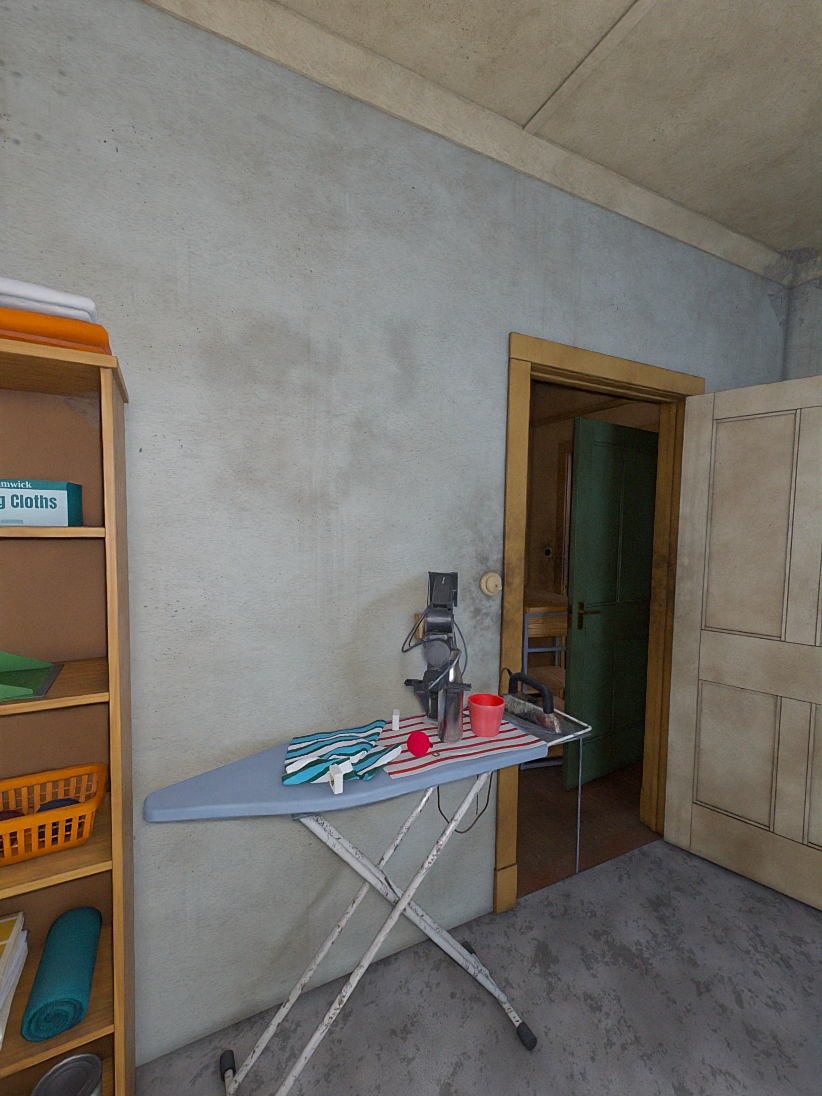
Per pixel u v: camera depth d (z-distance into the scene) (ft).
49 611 3.714
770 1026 4.742
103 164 3.767
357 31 4.241
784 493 6.254
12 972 3.401
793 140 5.362
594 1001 4.933
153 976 4.311
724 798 6.855
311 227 4.504
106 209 3.792
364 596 4.984
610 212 6.175
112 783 3.142
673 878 6.668
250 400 4.357
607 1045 4.527
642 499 9.504
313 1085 4.170
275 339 4.421
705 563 6.885
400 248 4.916
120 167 3.817
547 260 5.773
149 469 4.033
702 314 7.127
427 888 5.577
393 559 5.107
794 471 6.155
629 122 5.132
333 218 4.591
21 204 3.563
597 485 8.721
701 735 7.027
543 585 13.408
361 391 4.826
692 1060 4.423
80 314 2.974
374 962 5.315
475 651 5.670
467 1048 4.474
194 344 4.125
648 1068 4.349
